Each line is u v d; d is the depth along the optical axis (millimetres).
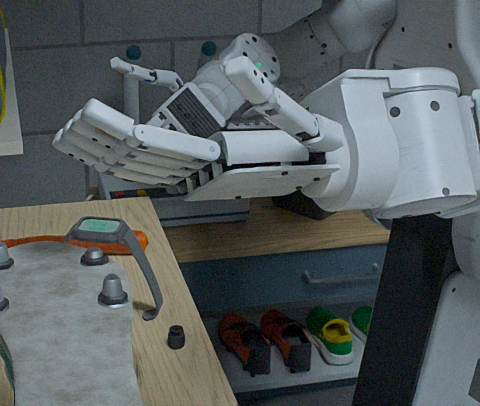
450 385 1195
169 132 594
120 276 628
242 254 2061
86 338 558
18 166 2246
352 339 2322
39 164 2257
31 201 2289
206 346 969
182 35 2216
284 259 2114
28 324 570
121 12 2160
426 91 690
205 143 603
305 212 2161
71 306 590
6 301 585
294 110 560
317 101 694
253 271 2107
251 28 2248
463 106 706
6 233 1187
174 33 2209
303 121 568
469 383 1216
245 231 2104
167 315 1021
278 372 2300
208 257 2044
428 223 1116
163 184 660
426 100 689
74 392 506
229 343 2357
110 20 2161
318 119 591
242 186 653
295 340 2388
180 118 1283
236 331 2333
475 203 757
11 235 1183
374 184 666
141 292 1064
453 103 702
